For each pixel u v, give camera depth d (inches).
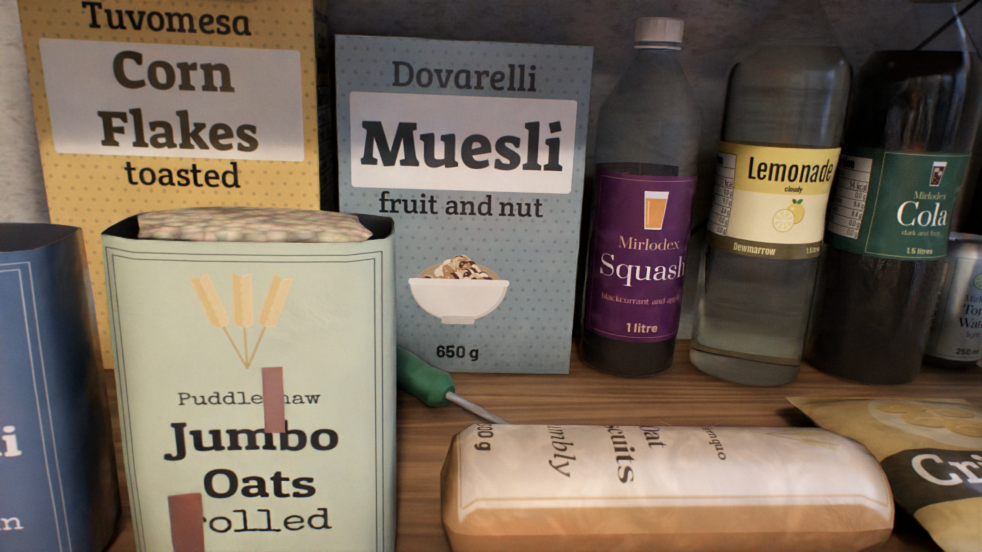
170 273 10.82
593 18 23.00
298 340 11.28
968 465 15.43
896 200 20.99
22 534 12.04
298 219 12.09
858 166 21.54
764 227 20.73
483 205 20.76
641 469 13.05
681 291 22.25
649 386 21.88
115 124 19.47
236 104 19.49
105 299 20.90
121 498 15.33
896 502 15.19
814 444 13.71
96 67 19.02
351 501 12.17
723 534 13.02
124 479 16.02
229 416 11.53
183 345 11.09
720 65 23.72
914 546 14.83
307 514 12.15
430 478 16.50
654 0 22.97
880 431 16.86
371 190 20.47
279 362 11.36
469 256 21.19
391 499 12.95
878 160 20.99
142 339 11.08
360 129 19.95
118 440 17.62
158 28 18.82
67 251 11.99
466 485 12.74
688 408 20.54
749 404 20.96
